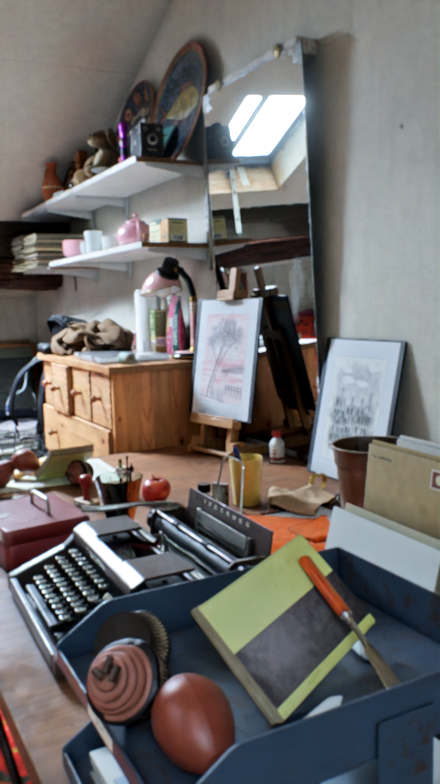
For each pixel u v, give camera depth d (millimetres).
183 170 2258
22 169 3138
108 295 3227
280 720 549
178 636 710
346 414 1710
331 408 1763
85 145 3079
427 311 1509
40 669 864
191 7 2310
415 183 1509
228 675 634
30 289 3845
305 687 576
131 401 2139
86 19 2422
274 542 1230
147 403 2165
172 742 492
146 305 2603
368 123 1621
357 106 1648
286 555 671
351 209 1698
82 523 1122
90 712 573
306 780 486
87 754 689
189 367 2202
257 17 1980
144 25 2508
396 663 646
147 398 2164
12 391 3058
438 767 629
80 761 683
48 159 3113
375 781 611
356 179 1673
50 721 755
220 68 2181
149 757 523
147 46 2607
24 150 3016
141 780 477
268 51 1947
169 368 2168
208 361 2094
